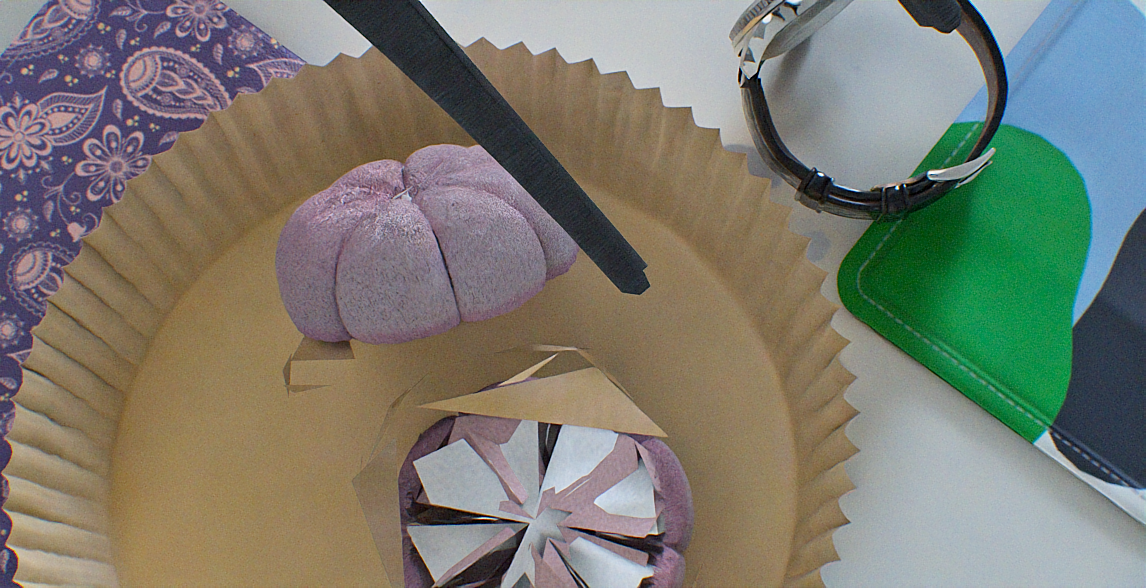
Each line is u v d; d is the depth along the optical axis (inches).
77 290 30.62
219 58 32.78
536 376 31.61
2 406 31.94
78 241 32.35
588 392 30.07
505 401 30.14
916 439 31.35
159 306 31.84
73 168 32.57
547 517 29.97
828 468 30.20
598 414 30.05
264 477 31.54
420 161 31.09
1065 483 31.12
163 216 31.22
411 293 28.76
